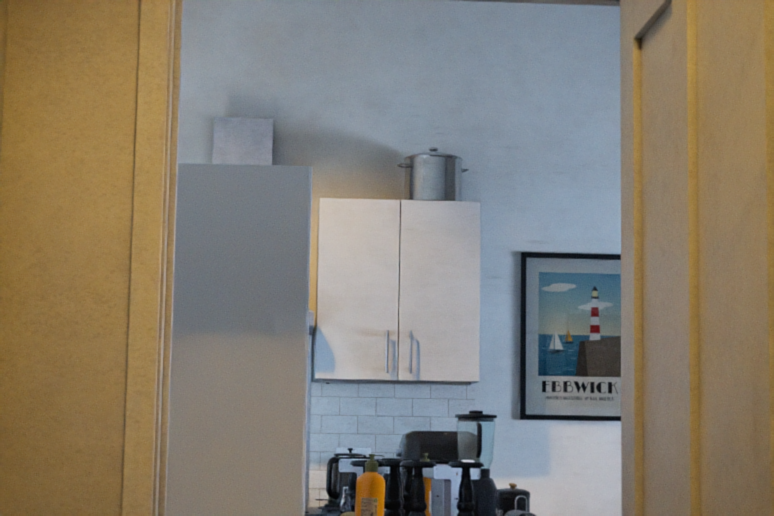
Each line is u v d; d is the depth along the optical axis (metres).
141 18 2.728
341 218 6.124
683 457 2.273
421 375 6.068
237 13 6.539
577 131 6.570
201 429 3.725
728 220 2.115
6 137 2.701
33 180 2.694
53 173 2.698
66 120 2.711
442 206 6.156
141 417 2.642
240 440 3.728
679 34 2.357
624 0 2.760
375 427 6.352
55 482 2.633
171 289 2.730
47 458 2.637
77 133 2.709
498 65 6.584
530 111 6.568
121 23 2.739
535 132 6.558
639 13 2.637
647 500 2.551
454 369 6.079
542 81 6.588
